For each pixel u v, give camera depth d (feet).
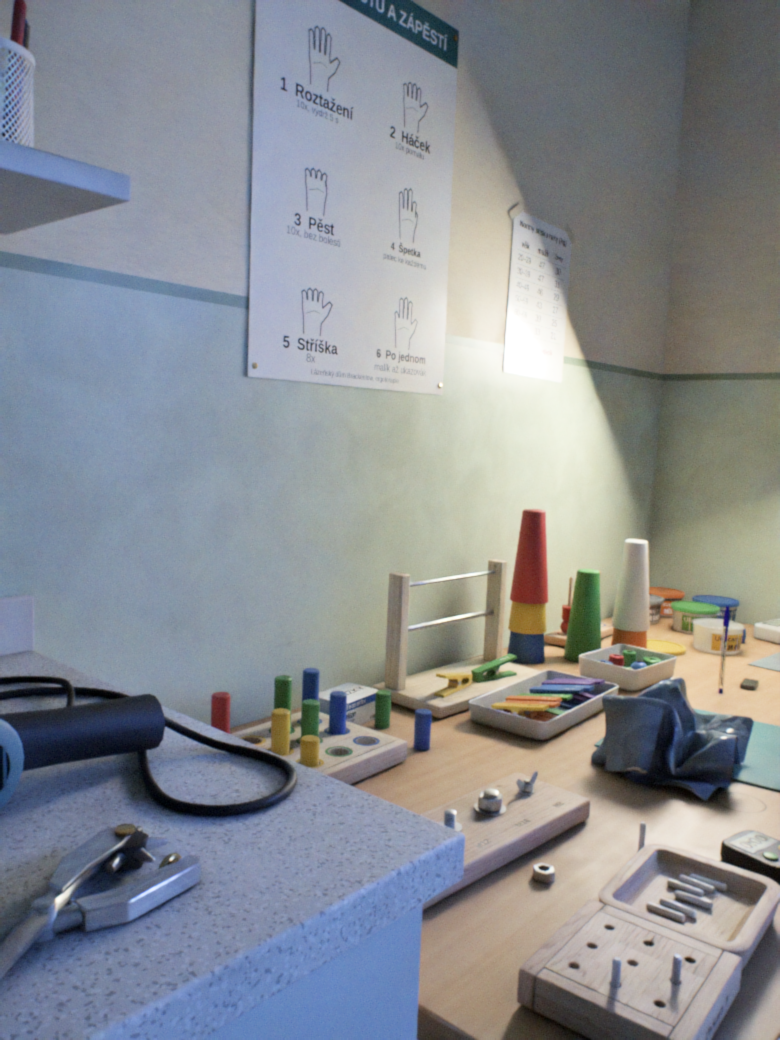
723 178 6.473
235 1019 1.471
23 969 1.279
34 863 1.585
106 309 3.186
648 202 6.381
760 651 5.649
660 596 6.582
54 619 3.155
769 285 6.296
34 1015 1.182
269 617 3.953
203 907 1.463
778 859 2.673
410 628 4.301
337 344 4.092
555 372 5.616
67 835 1.697
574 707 4.213
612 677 4.669
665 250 6.679
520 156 5.084
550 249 5.419
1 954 1.242
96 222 3.121
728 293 6.496
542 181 5.287
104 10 3.063
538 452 5.573
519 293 5.208
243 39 3.522
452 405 4.832
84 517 3.204
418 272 4.483
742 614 6.559
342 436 4.193
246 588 3.832
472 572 5.147
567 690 4.224
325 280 3.991
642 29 6.044
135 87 3.183
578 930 2.181
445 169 4.563
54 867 1.574
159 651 3.517
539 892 2.538
